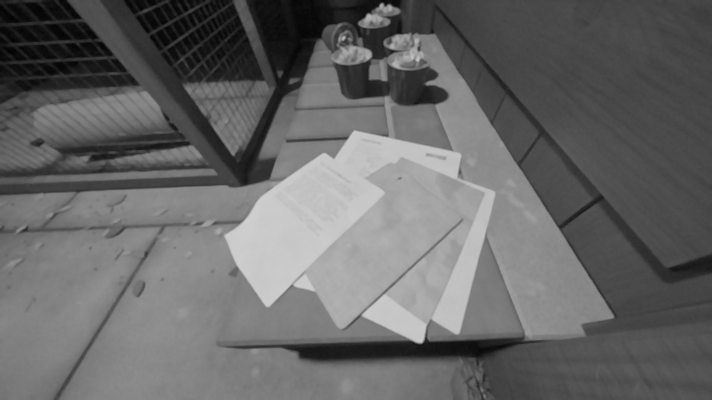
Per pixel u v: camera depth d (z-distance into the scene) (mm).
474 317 236
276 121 756
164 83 363
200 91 915
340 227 304
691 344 109
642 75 171
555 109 251
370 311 242
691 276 164
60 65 1094
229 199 551
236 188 572
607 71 195
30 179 562
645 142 171
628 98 181
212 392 324
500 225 304
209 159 494
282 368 339
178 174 553
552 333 225
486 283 257
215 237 485
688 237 150
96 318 393
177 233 495
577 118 225
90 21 293
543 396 209
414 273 265
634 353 134
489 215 313
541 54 268
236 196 556
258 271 275
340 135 444
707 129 139
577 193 252
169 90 372
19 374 347
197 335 370
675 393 116
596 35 203
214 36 1210
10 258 473
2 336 381
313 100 530
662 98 160
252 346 244
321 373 333
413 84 455
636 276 199
